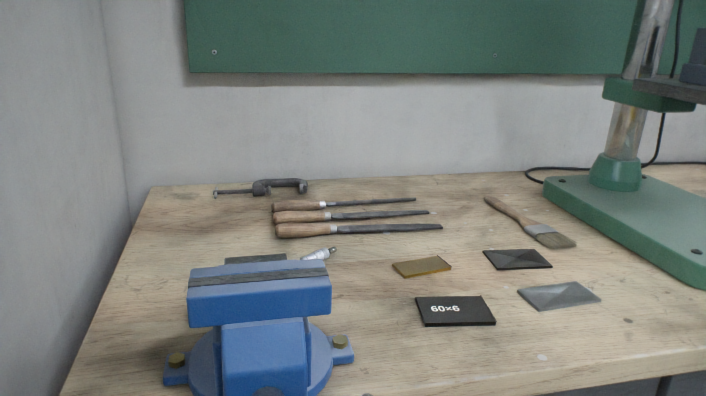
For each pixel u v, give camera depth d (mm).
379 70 1047
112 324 597
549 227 882
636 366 576
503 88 1158
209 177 1082
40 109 610
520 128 1205
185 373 503
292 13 970
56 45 677
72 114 728
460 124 1167
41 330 580
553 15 1088
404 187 1095
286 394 430
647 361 577
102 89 899
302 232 828
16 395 510
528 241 852
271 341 426
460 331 605
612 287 714
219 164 1077
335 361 535
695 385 702
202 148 1057
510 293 691
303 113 1077
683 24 1165
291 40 987
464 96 1144
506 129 1198
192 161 1062
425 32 1040
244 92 1034
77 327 703
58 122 670
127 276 703
